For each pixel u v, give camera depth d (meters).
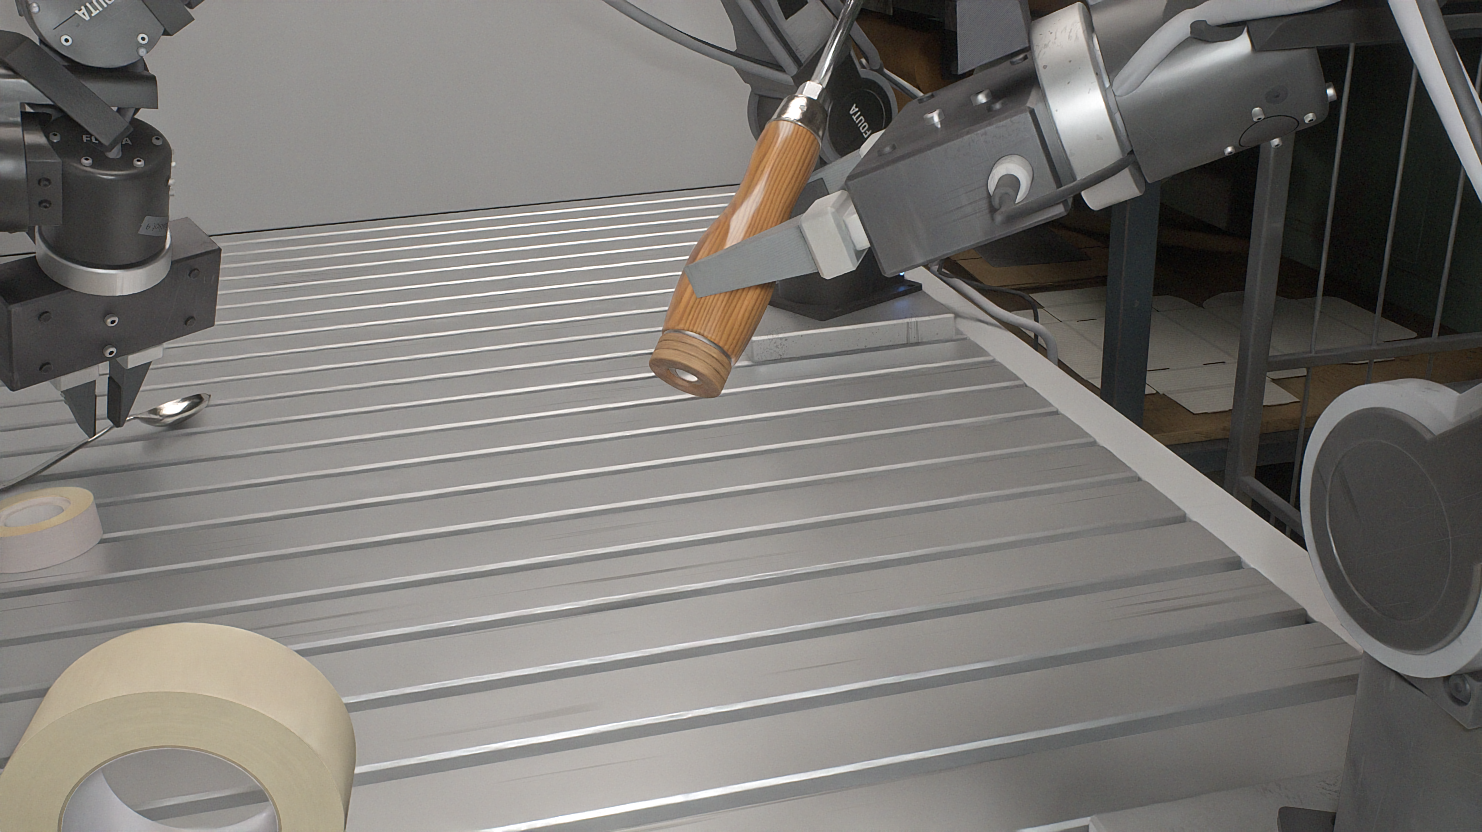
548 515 0.608
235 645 0.349
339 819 0.346
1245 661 0.462
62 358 0.628
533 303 0.938
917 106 0.427
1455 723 0.267
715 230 0.419
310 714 0.347
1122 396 1.483
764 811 0.400
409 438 0.706
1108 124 0.352
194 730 0.328
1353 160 2.081
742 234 0.415
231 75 1.160
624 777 0.420
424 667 0.488
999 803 0.398
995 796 0.401
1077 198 2.721
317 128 1.192
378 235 1.170
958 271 2.250
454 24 1.183
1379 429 0.260
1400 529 0.258
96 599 0.553
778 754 0.427
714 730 0.441
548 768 0.427
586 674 0.489
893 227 0.356
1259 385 1.409
